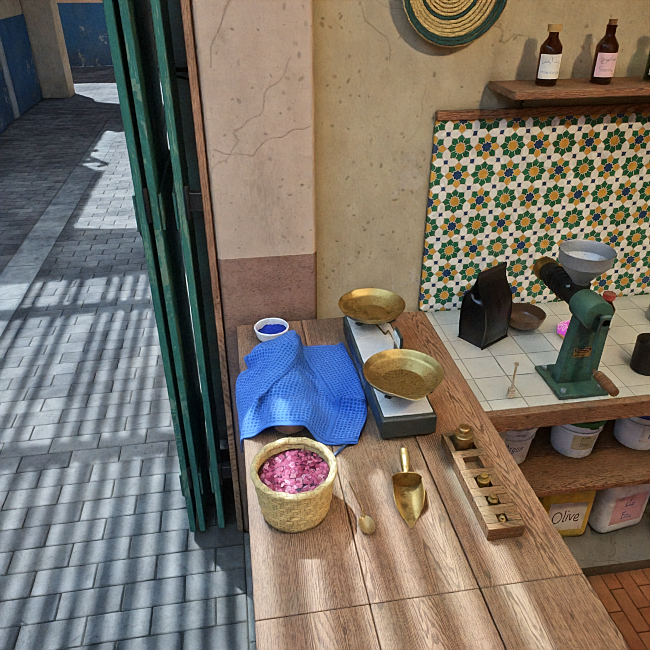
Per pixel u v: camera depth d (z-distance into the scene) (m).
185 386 1.871
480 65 1.664
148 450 2.586
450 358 1.604
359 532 1.111
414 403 1.332
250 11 1.379
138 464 2.512
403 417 1.297
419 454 1.288
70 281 3.980
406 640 0.933
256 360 1.534
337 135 1.698
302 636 0.939
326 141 1.701
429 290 1.982
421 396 1.252
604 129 1.799
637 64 1.732
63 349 3.270
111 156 6.605
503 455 1.285
